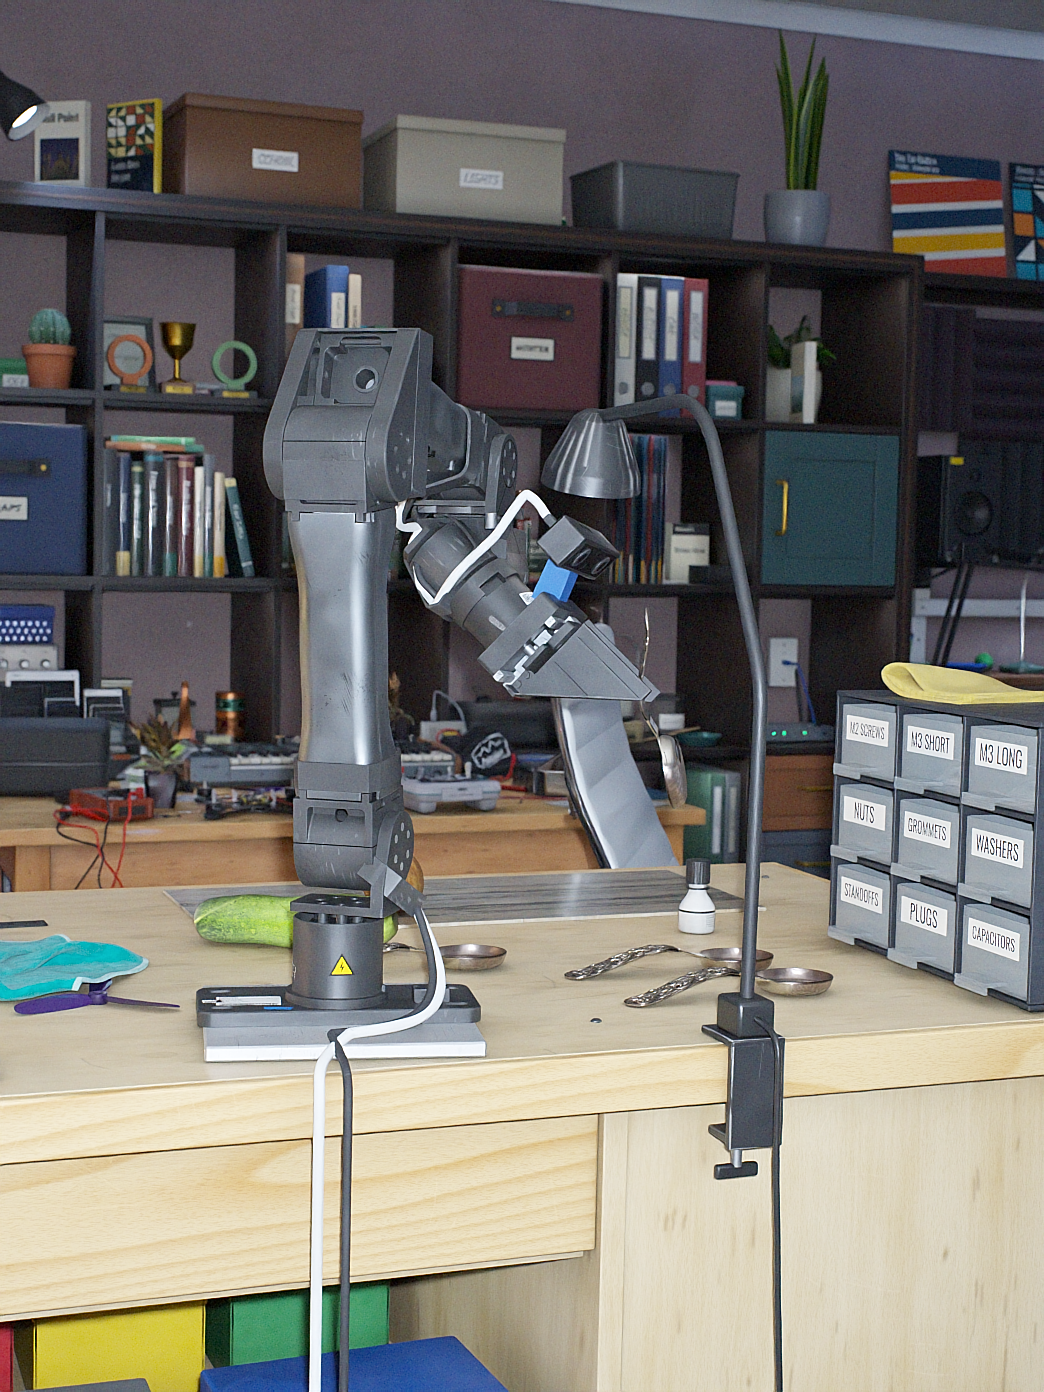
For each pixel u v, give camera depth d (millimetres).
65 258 4291
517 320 4212
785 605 4955
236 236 4192
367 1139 1345
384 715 1384
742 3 4753
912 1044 1420
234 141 4008
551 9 4625
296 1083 1264
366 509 1331
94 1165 1282
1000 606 5139
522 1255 1391
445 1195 1368
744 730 4489
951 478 4821
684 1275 1432
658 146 4744
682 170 4375
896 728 1647
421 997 1388
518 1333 1553
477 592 1560
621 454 1602
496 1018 1434
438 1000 1342
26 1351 1724
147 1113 1232
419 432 1377
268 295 4097
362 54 4480
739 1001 1370
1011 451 5110
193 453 4141
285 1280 1333
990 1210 1519
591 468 1593
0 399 3864
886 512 4547
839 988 1556
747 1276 1450
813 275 4600
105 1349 1695
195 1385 1723
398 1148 1353
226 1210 1315
